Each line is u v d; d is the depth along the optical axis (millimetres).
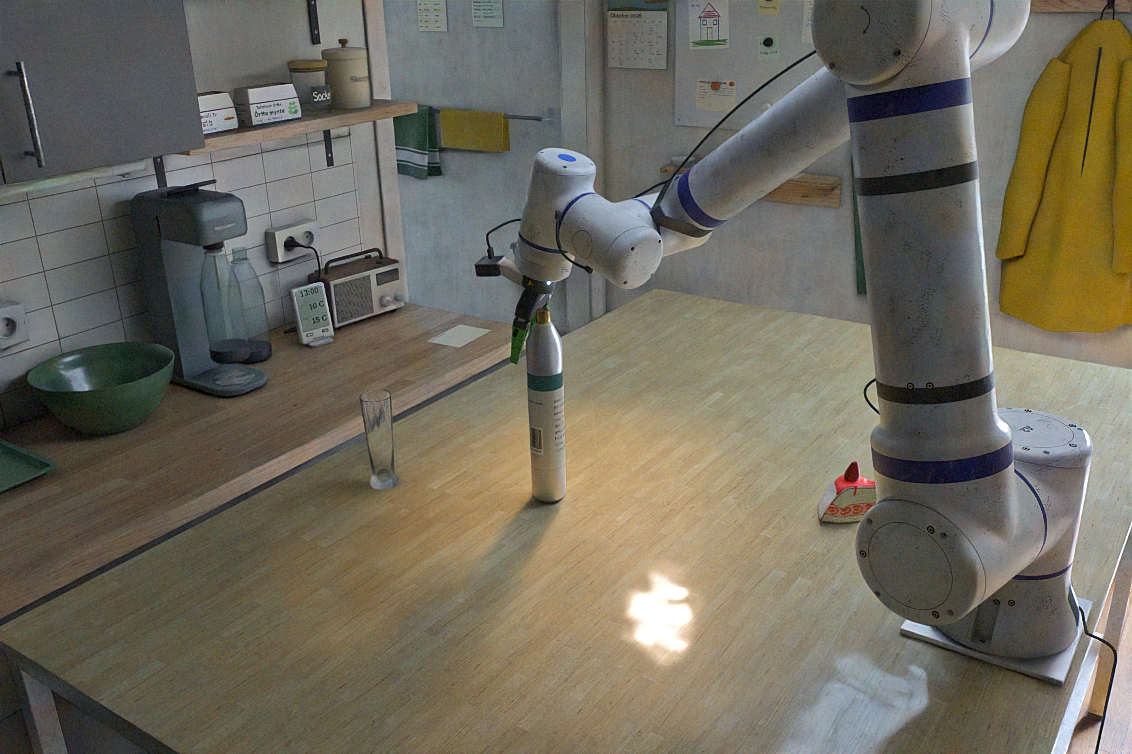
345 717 1277
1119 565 2361
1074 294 2994
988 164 3077
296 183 2636
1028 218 2969
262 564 1611
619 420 2077
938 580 1165
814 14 1103
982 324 1137
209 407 2201
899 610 1219
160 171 2305
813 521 1687
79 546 1680
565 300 4164
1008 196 2978
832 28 1091
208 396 2258
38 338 2145
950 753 1192
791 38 3281
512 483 1838
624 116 3733
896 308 1139
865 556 1235
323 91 2375
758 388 2211
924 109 1072
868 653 1366
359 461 1937
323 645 1414
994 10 1111
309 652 1401
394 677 1346
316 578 1570
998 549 1165
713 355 2401
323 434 2058
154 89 1879
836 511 1668
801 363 2339
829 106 1319
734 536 1650
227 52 2401
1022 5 1149
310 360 2448
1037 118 2863
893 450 1178
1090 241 2922
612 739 1228
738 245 3639
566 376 2304
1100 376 2221
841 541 1627
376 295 2703
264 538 1684
